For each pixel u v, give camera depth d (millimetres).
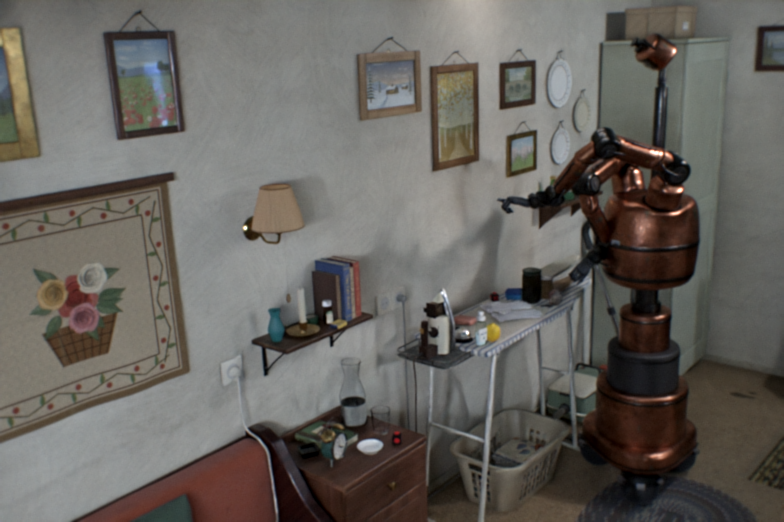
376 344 3280
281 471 2683
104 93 2205
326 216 2944
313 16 2748
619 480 3525
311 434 2919
